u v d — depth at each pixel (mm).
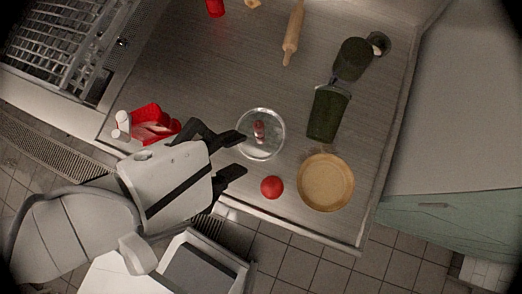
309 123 606
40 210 194
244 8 733
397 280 1358
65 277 1399
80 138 668
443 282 1343
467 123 396
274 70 690
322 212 589
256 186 630
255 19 724
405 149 609
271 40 709
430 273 1357
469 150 370
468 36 464
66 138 1574
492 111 340
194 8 738
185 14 735
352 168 633
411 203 503
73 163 1538
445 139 450
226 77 690
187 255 1179
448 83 500
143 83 694
